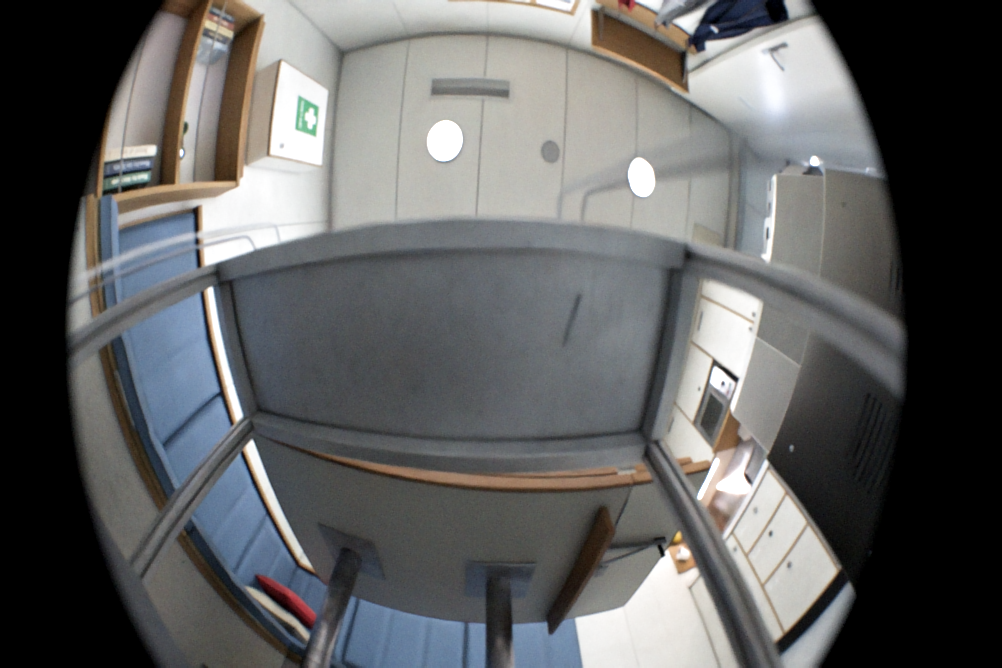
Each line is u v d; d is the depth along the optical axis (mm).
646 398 431
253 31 384
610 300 378
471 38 1275
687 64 877
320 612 412
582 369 413
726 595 151
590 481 514
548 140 1504
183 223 432
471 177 1600
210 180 555
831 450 167
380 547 591
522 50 1301
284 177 1077
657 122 1391
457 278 373
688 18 573
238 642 265
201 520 481
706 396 1553
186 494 203
